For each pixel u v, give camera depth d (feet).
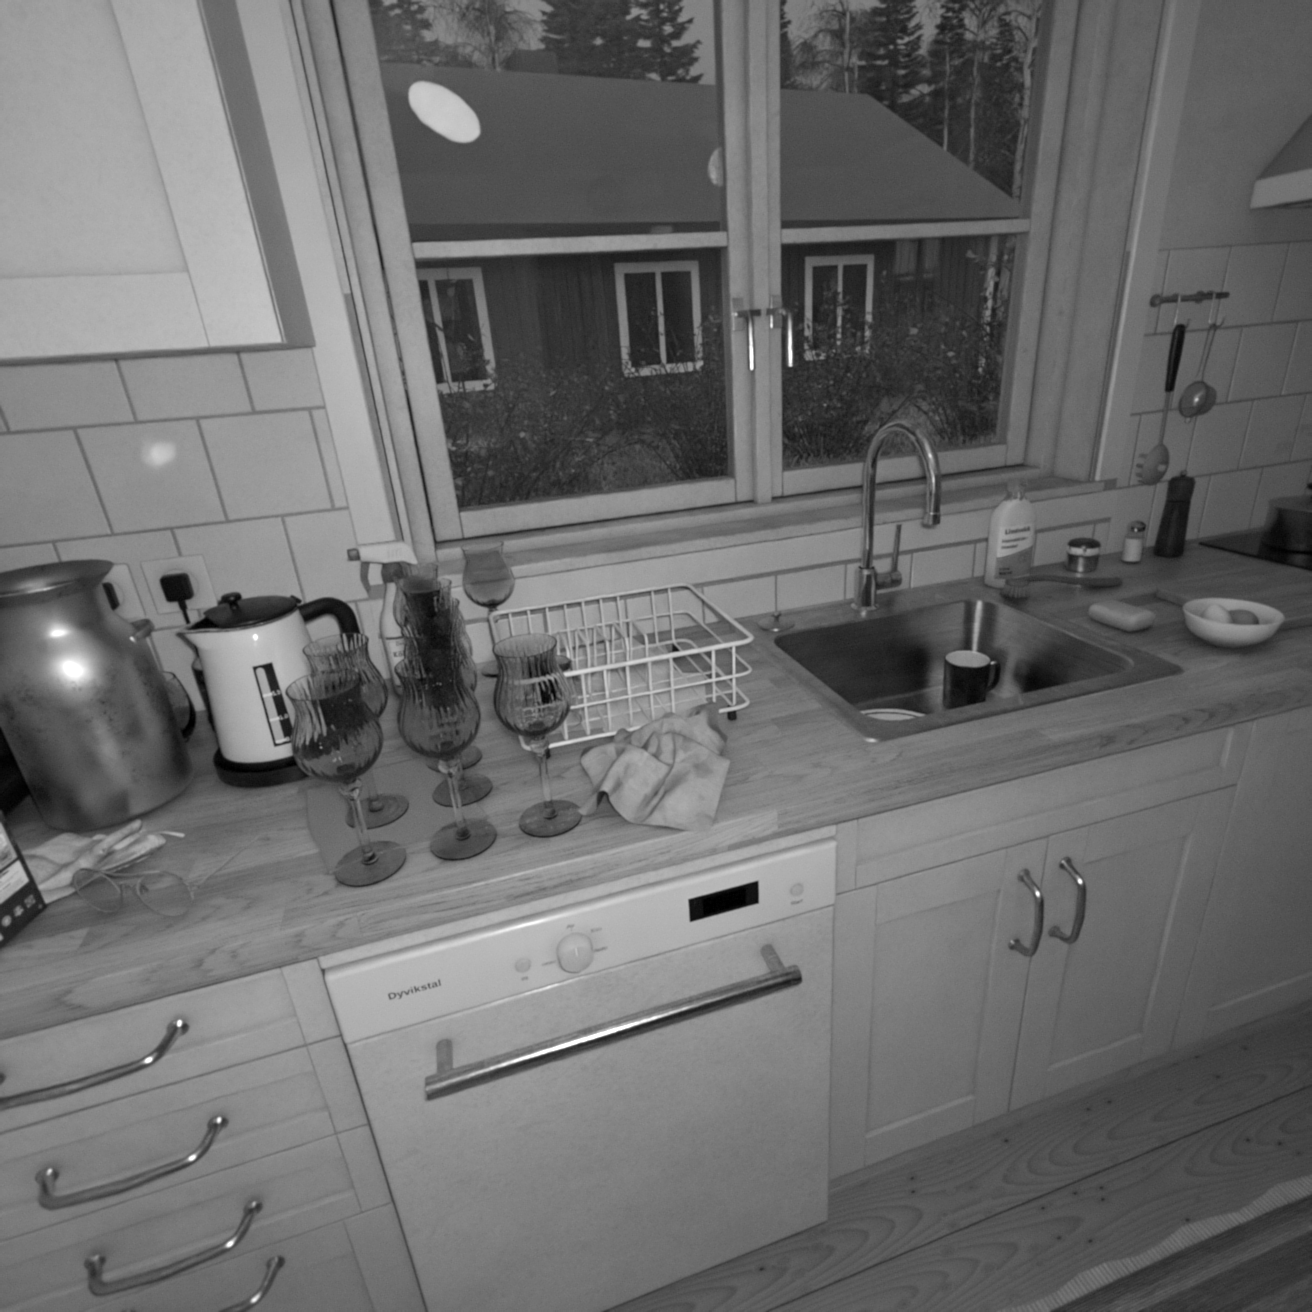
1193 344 5.180
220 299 2.595
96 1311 2.916
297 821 3.031
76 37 2.296
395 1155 2.962
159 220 2.497
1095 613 4.358
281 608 3.245
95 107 2.360
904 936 3.579
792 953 3.225
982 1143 4.672
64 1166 2.688
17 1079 2.523
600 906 2.822
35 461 3.511
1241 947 4.478
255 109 3.098
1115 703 3.477
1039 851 3.611
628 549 4.477
